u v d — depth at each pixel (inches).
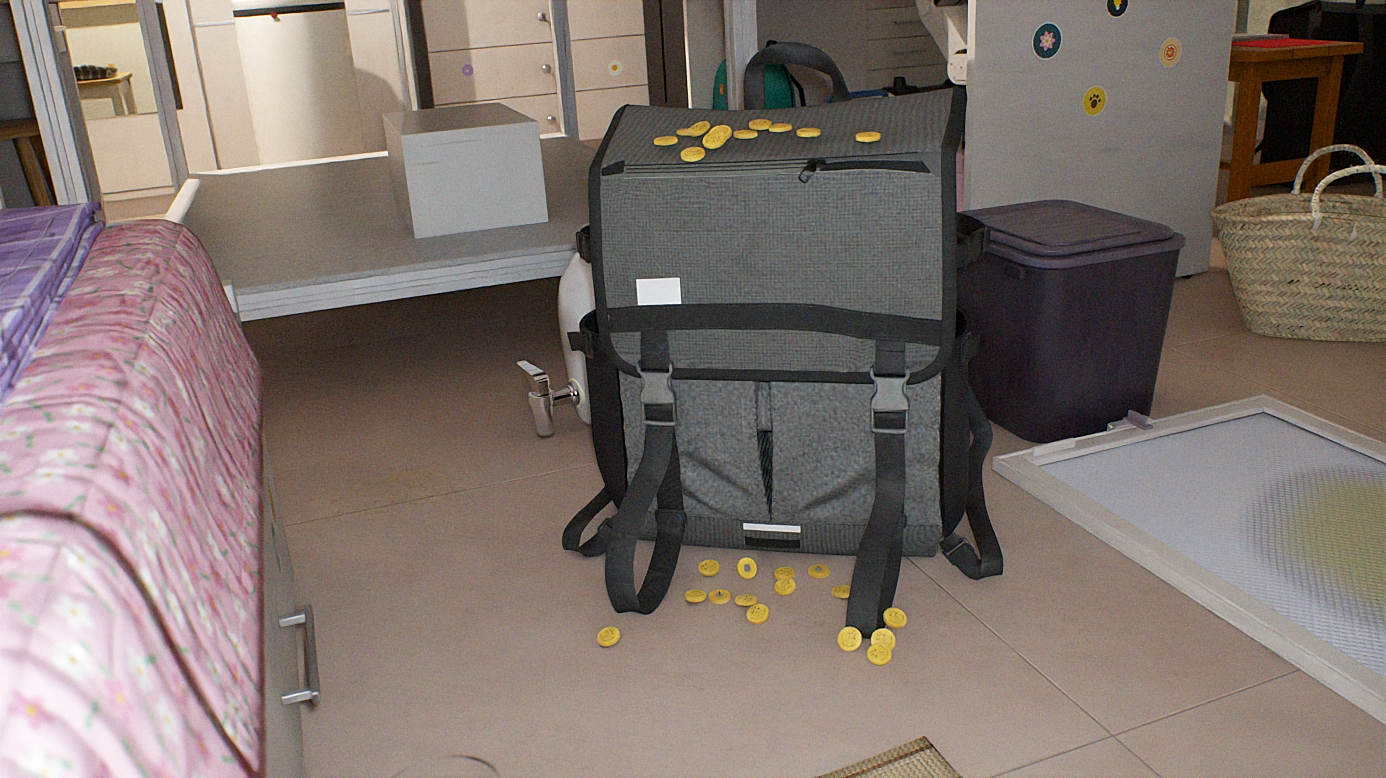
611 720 41.48
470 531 56.57
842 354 46.33
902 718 40.57
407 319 93.62
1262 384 68.98
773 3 133.40
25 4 61.34
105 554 18.05
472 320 92.19
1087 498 54.29
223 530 27.98
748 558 50.74
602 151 47.33
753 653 45.05
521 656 45.78
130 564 18.90
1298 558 48.72
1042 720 39.94
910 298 44.86
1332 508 52.80
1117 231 61.39
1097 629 45.10
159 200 148.40
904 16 178.61
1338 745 37.49
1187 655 43.01
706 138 46.02
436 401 74.64
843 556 52.02
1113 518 52.22
